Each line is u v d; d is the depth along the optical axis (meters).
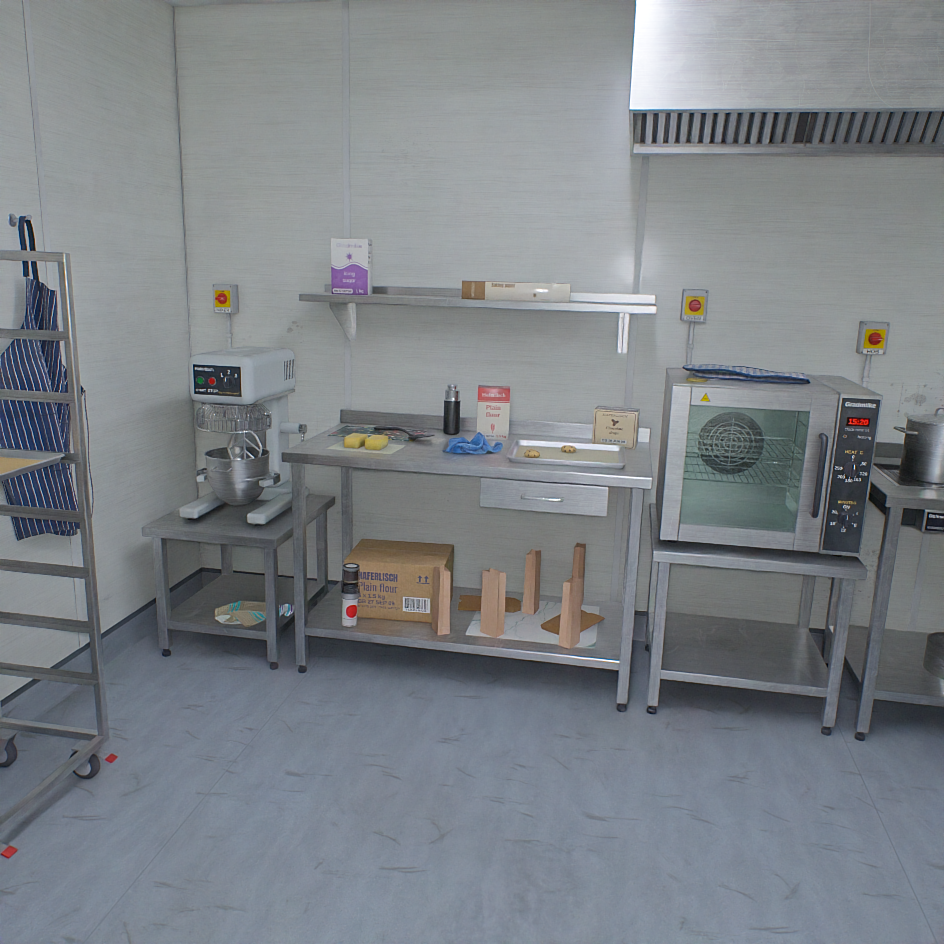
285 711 2.969
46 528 2.775
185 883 2.128
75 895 2.077
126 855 2.222
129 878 2.139
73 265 2.922
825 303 3.194
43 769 2.588
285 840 2.299
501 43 3.206
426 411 3.595
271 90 3.413
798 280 3.194
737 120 2.981
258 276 3.602
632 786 2.590
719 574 3.510
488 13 3.191
